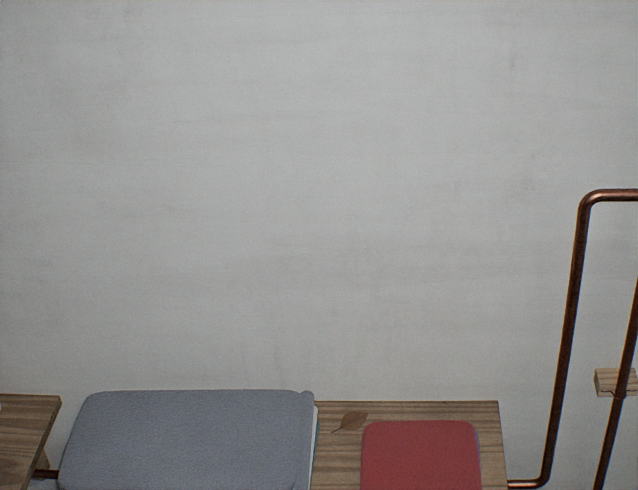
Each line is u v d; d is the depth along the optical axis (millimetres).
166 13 961
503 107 996
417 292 1167
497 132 1016
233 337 1242
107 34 981
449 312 1183
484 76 976
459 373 1248
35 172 1102
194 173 1085
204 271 1175
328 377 1273
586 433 1304
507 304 1167
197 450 1143
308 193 1089
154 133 1055
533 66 963
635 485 1370
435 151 1039
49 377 1325
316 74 992
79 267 1189
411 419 1253
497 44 951
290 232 1126
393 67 979
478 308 1175
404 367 1249
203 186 1095
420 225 1103
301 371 1270
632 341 1121
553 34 937
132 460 1135
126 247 1162
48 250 1176
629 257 1105
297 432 1160
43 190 1118
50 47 995
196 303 1210
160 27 972
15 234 1165
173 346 1262
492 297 1162
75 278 1202
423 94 996
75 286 1210
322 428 1251
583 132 1006
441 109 1005
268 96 1014
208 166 1077
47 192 1119
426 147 1037
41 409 1320
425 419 1251
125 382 1316
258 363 1268
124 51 993
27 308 1244
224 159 1069
